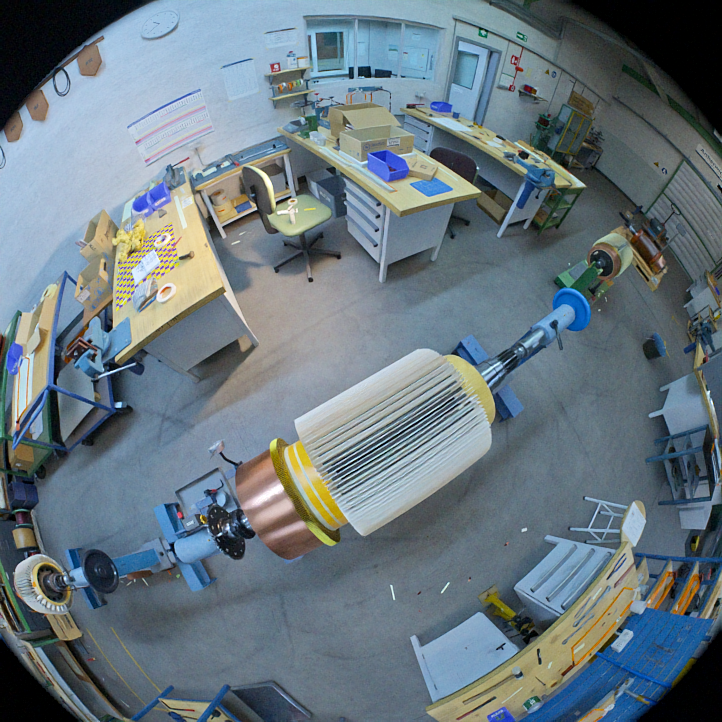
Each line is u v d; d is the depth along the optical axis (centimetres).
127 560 85.7
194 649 112.2
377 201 138.5
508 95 201.6
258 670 111.4
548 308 206.4
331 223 234.2
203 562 141.1
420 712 94.7
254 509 56.4
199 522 60.0
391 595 137.9
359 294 205.8
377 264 216.1
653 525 133.5
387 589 139.4
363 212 163.7
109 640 93.5
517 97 205.0
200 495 85.9
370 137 142.0
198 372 185.3
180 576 135.4
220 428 172.2
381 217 148.6
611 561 72.0
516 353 83.3
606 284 210.7
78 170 84.9
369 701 102.6
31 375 86.8
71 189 93.3
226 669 108.3
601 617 58.1
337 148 149.6
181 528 140.1
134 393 179.5
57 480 147.6
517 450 167.4
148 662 95.0
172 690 84.7
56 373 186.0
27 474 118.1
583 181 330.7
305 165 231.7
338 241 225.4
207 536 63.3
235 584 137.5
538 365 188.0
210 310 135.0
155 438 168.4
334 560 146.2
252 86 123.7
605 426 170.7
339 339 193.2
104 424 170.0
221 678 103.3
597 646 51.0
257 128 170.7
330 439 61.0
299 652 120.8
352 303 203.0
